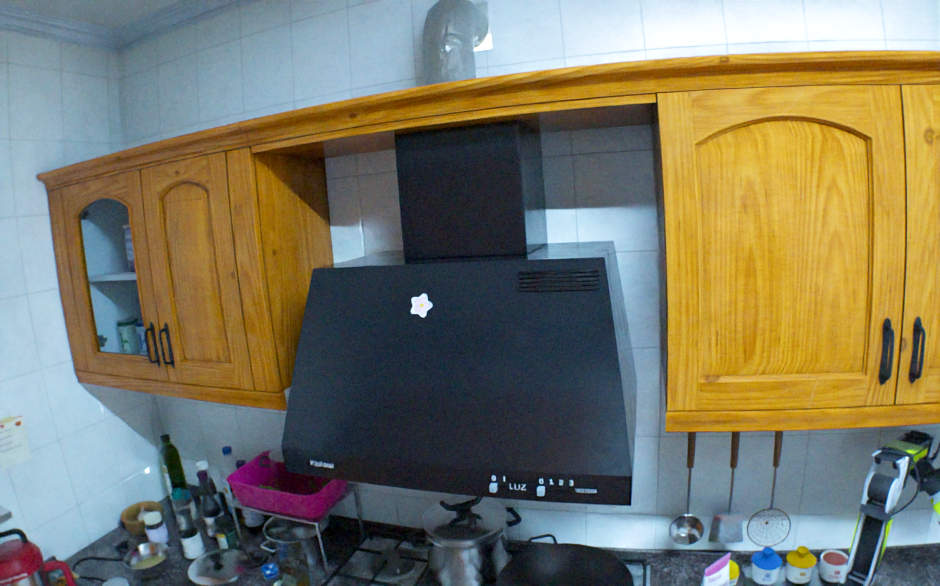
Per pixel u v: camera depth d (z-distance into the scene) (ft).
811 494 4.087
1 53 4.140
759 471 4.200
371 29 4.599
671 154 3.045
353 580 4.553
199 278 4.236
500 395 3.173
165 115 5.451
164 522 5.160
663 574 4.343
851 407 2.937
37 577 3.468
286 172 4.341
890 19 3.360
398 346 3.436
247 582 4.509
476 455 3.134
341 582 4.522
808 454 4.055
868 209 2.778
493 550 4.215
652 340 4.317
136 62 5.493
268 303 4.097
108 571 4.481
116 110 5.623
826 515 4.068
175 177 4.149
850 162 2.750
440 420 3.247
